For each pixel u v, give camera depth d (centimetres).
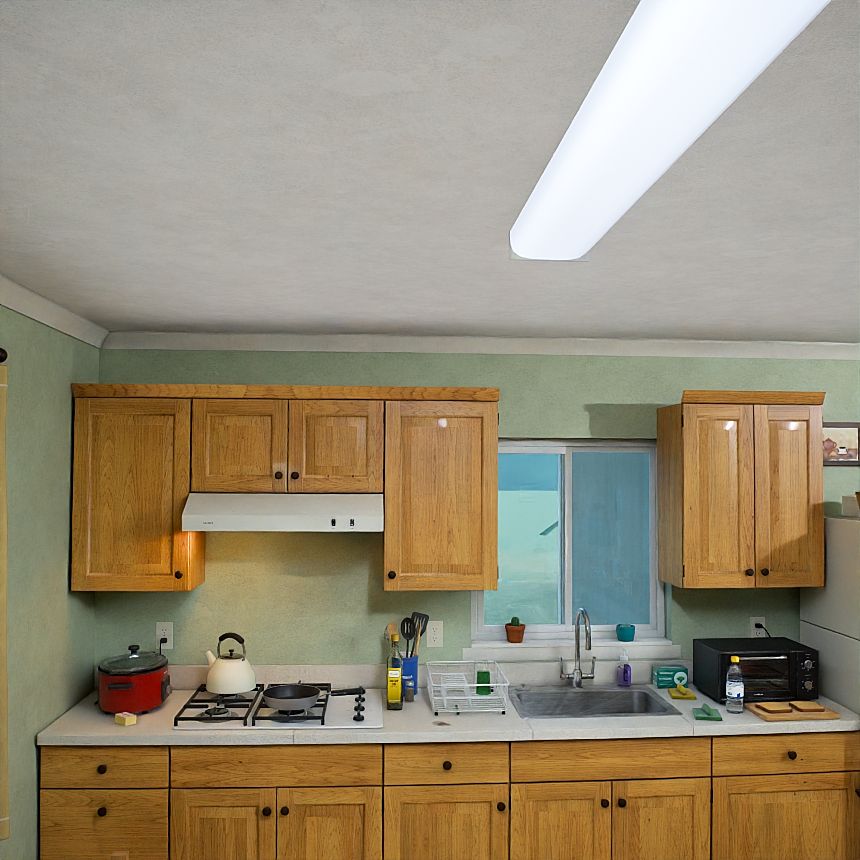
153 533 330.2
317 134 148.2
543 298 289.4
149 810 296.7
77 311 314.9
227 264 242.9
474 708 324.8
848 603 336.0
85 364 346.8
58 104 135.0
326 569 367.1
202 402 333.7
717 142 150.3
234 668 334.0
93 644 358.1
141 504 330.3
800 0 91.3
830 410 386.1
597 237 189.3
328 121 142.6
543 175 165.7
